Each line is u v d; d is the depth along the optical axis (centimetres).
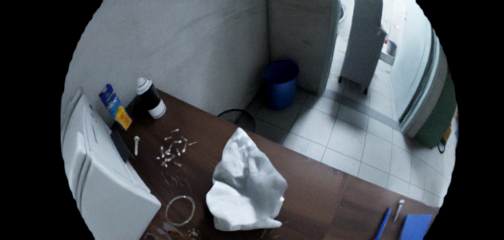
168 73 62.5
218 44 82.6
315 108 138.2
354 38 113.4
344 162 108.0
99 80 32.3
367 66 124.8
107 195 14.2
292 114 135.8
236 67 107.0
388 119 125.8
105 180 13.9
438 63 43.9
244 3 82.6
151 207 24.4
